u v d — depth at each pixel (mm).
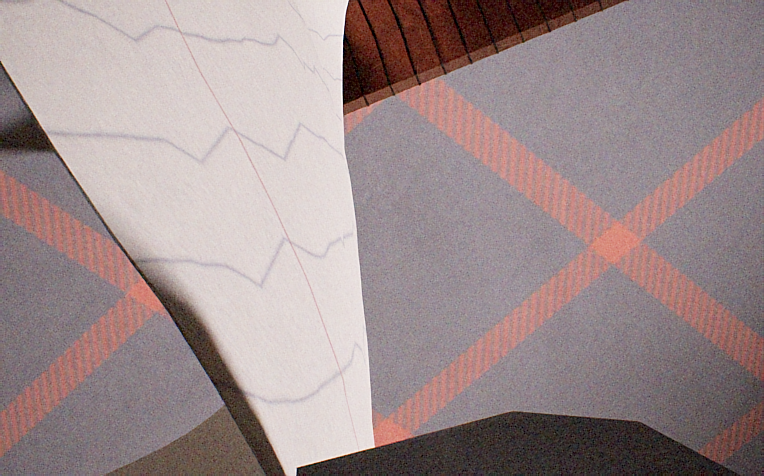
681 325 375
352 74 312
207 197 95
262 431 85
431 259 353
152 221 85
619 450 76
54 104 83
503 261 356
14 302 342
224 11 122
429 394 374
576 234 355
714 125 345
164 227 86
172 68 102
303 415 94
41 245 335
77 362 353
